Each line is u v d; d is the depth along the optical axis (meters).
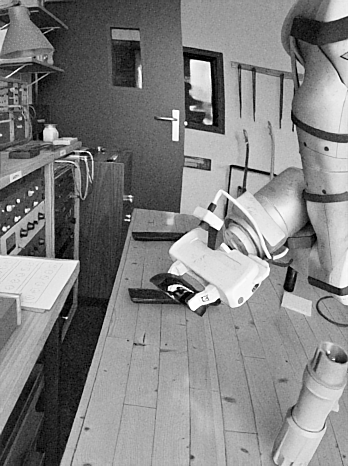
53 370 0.955
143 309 0.765
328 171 0.419
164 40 1.999
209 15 2.621
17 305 0.605
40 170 1.251
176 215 1.360
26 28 0.726
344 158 0.393
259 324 0.709
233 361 0.612
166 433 0.489
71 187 1.762
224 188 3.575
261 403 0.522
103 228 2.027
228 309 0.761
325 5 0.315
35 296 0.707
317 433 0.364
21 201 1.120
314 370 0.353
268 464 0.426
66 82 2.412
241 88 2.943
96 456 0.464
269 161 3.252
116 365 0.615
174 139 2.373
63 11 2.091
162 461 0.450
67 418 1.541
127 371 0.602
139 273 0.911
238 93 2.986
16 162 1.106
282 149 3.125
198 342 0.662
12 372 0.530
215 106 3.305
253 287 0.537
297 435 0.376
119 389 0.567
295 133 2.971
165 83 2.185
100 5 1.985
